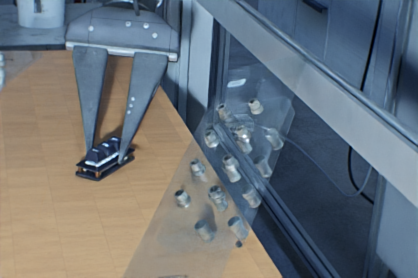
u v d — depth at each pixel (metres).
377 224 1.694
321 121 3.272
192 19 1.420
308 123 3.241
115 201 0.814
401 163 0.632
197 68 1.458
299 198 2.600
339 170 2.828
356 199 2.620
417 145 0.633
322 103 0.777
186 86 1.421
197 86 1.472
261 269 0.711
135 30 0.922
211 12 1.142
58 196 0.816
